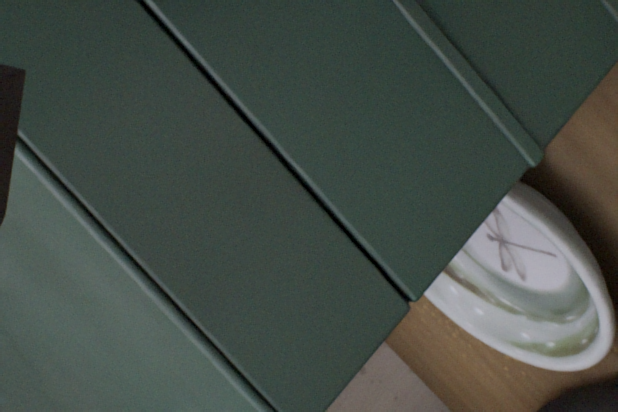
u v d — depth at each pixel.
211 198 0.317
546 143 0.357
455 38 0.350
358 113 0.336
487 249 0.546
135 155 0.311
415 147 0.341
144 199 0.311
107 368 0.364
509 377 0.626
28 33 0.305
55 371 0.396
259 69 0.327
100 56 0.311
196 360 0.318
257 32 0.328
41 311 0.366
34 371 0.410
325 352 0.324
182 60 0.319
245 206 0.321
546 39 0.361
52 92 0.305
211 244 0.316
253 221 0.321
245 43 0.326
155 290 0.309
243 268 0.318
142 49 0.315
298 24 0.332
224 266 0.317
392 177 0.337
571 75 0.363
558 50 0.362
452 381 0.664
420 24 0.345
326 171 0.330
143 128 0.313
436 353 0.655
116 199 0.308
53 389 0.410
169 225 0.312
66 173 0.304
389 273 0.334
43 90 0.305
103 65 0.311
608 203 0.493
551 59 0.361
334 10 0.337
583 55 0.365
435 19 0.348
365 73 0.338
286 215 0.325
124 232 0.308
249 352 0.316
